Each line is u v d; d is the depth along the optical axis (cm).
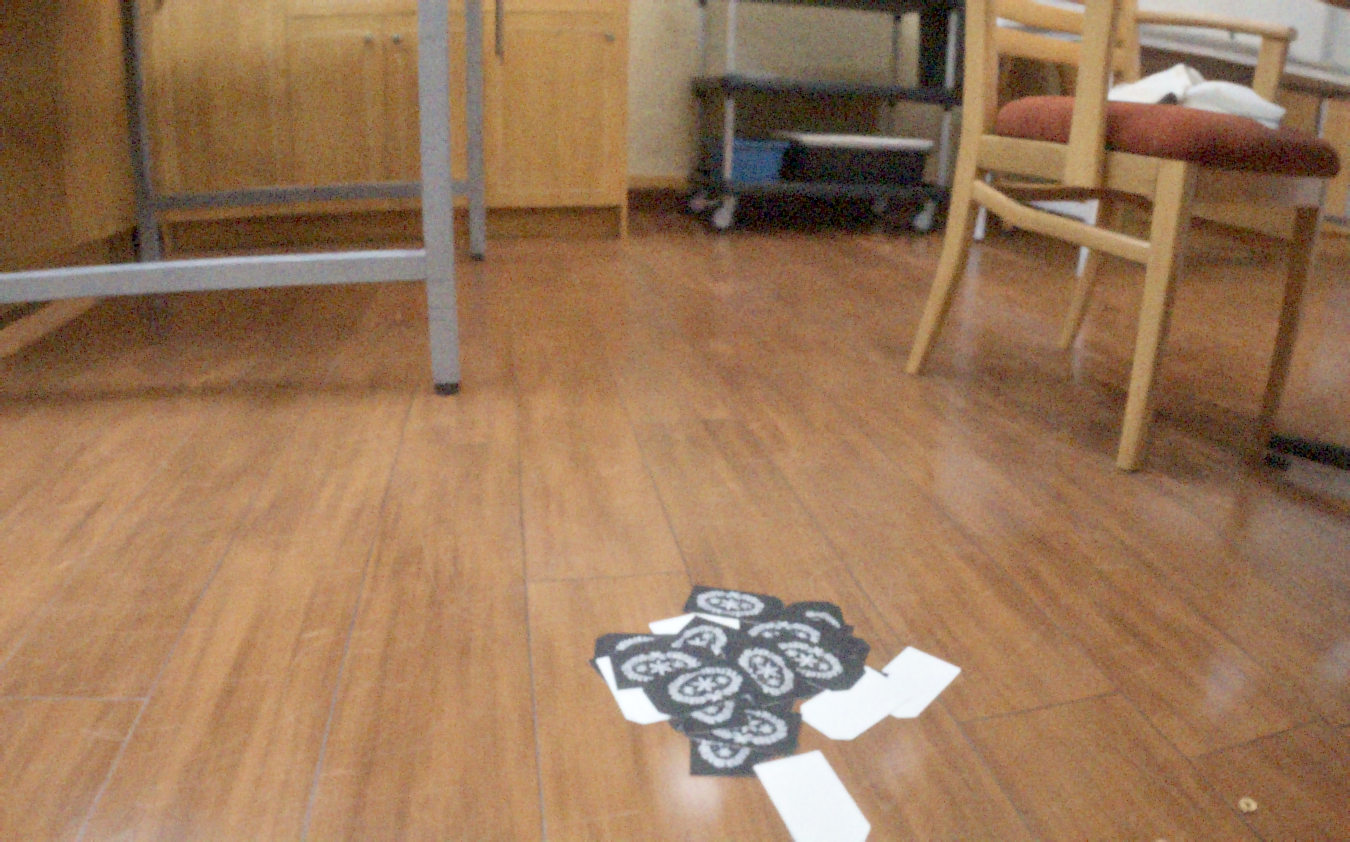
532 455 110.8
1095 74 101.0
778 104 334.4
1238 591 80.4
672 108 327.5
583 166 269.1
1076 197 147.7
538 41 253.2
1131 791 55.4
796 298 200.1
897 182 304.3
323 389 132.9
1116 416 129.9
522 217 277.8
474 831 52.4
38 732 56.0
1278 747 58.2
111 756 54.9
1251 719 61.6
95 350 151.8
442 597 78.8
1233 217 329.2
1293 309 123.3
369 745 59.4
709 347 159.5
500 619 75.9
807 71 331.8
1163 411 132.8
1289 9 287.1
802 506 98.9
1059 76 335.9
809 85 276.3
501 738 61.1
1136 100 110.6
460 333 165.2
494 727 62.3
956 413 129.4
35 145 181.6
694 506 98.3
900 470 108.9
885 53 334.7
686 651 71.9
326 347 155.0
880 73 337.2
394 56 246.5
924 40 310.8
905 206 357.1
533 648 72.0
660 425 121.9
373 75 247.1
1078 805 54.5
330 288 202.6
